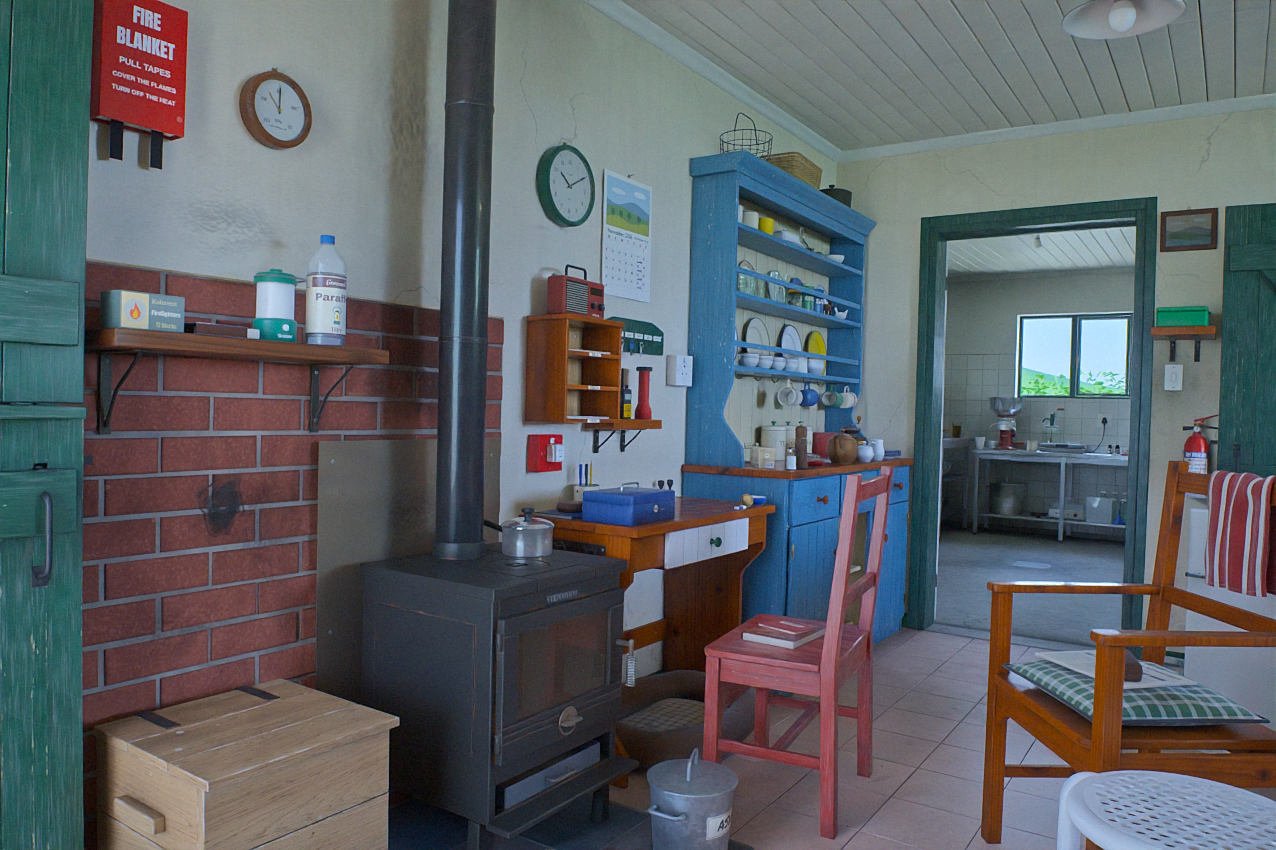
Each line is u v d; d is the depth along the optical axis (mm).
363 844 1751
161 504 1850
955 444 8247
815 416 4652
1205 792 1561
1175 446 3932
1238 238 3703
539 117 2801
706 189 3539
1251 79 3536
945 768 2767
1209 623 2922
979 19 3107
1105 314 8255
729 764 2767
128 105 1712
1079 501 8293
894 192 4647
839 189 4348
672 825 2081
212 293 1927
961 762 2817
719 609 3363
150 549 1834
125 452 1785
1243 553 1986
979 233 4497
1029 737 3049
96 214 1723
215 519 1949
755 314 4044
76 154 1526
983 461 8783
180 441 1879
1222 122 3820
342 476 2198
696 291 3566
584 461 3055
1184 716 1830
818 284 4629
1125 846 1381
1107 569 6543
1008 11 3035
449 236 2251
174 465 1870
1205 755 1768
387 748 1795
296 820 1621
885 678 3712
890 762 2808
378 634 2134
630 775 2665
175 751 1573
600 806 2336
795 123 4284
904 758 2843
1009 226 4321
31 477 1470
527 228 2773
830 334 4739
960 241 7108
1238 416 3708
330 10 2150
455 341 2249
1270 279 3632
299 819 1626
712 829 2079
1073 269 8251
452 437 2254
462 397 2252
